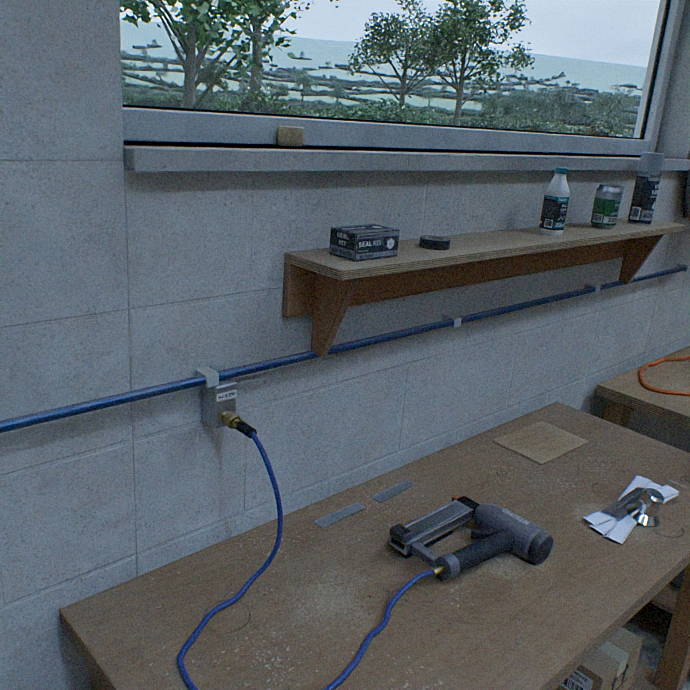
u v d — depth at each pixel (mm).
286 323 1304
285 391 1353
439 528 1326
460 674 1038
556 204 1643
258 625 1104
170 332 1137
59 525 1098
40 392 1015
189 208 1096
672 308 2601
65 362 1028
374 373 1521
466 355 1747
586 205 1943
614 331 2307
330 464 1507
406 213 1444
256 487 1374
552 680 1050
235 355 1243
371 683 1009
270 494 1406
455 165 1461
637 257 2114
